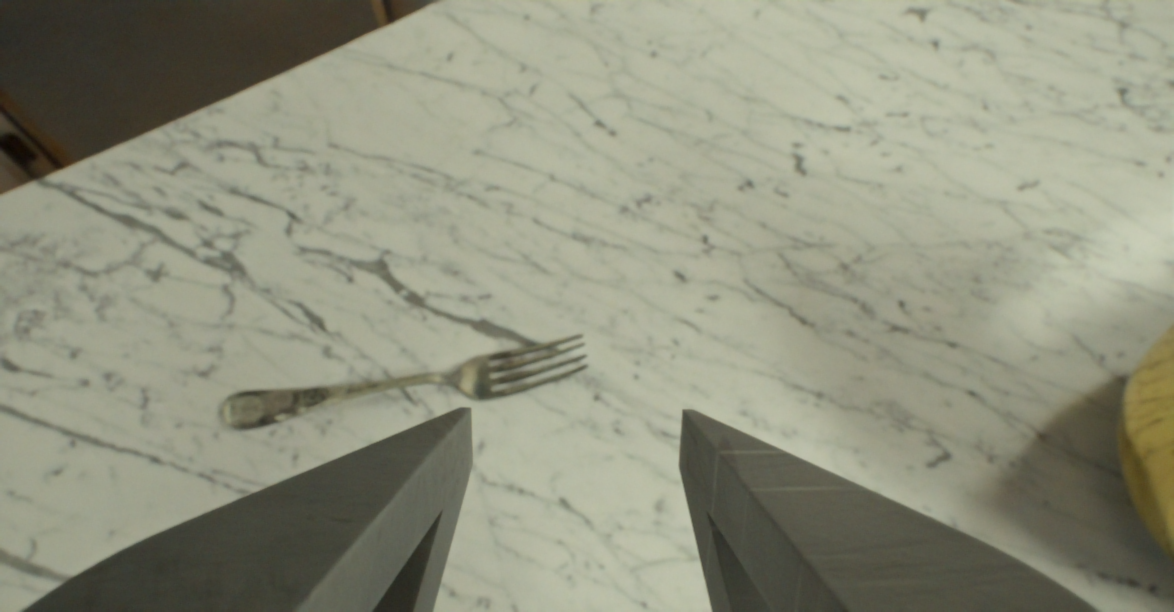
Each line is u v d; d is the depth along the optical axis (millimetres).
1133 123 599
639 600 496
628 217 574
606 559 503
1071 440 529
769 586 101
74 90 937
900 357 545
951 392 538
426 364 540
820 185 583
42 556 502
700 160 589
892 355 545
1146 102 604
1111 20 625
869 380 539
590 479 518
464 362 540
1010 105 603
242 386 534
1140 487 469
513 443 524
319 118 595
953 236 572
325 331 546
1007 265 565
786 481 110
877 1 630
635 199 579
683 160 588
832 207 578
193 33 950
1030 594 83
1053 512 515
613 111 600
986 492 518
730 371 540
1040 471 523
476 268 561
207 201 574
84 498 513
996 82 609
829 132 596
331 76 606
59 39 884
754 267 563
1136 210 578
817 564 88
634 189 581
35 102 927
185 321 547
